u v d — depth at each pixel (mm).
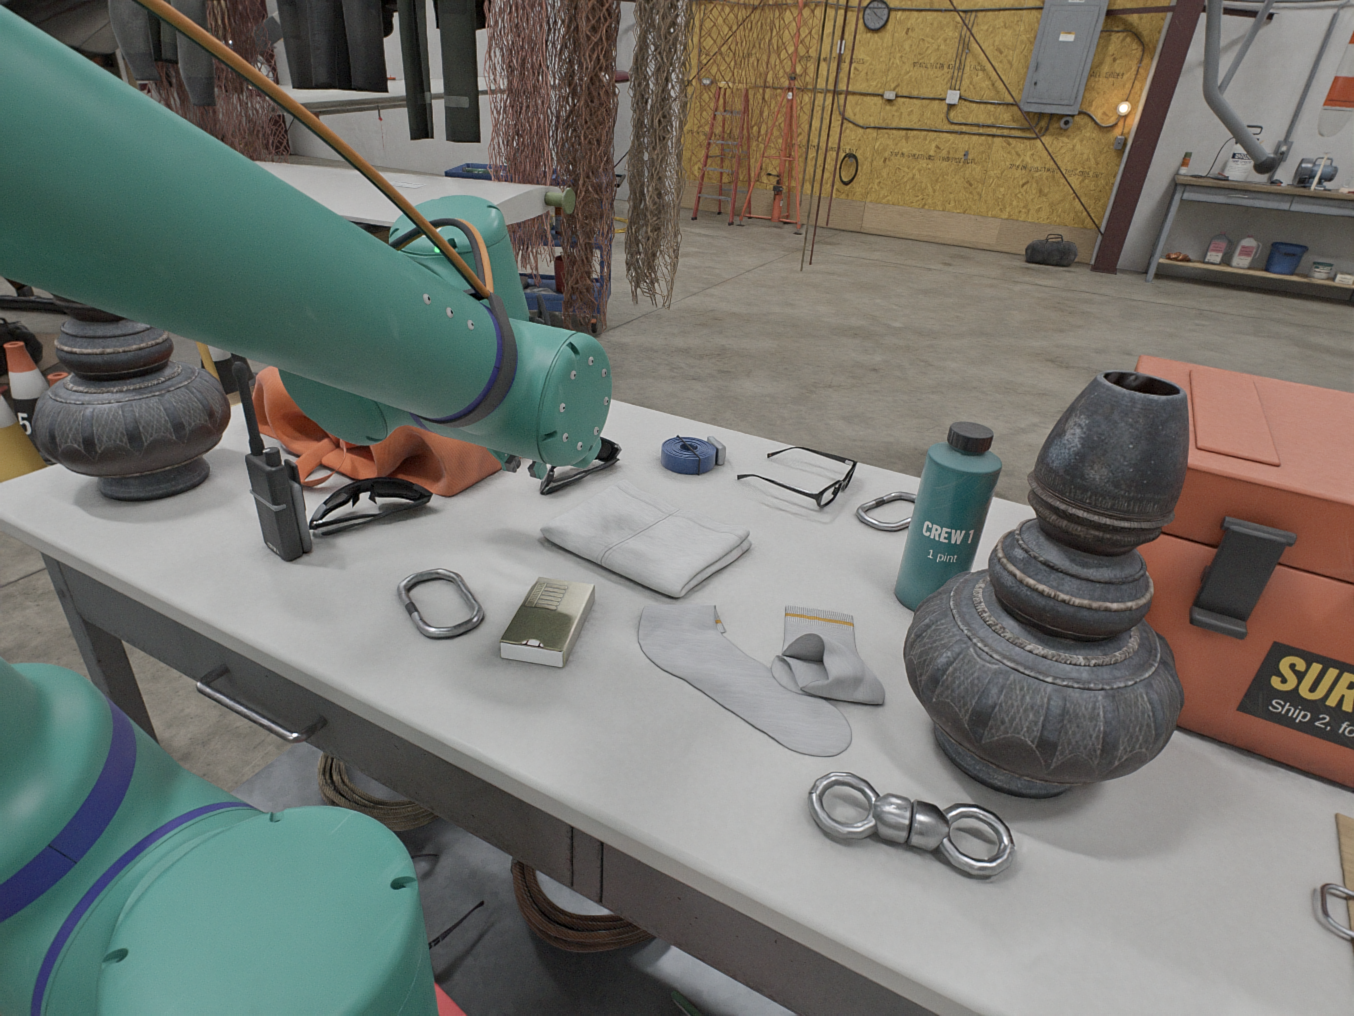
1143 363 864
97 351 877
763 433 3605
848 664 715
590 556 897
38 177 251
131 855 454
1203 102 7093
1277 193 6642
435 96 7422
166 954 400
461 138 2938
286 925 417
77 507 945
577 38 2830
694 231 8353
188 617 793
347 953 406
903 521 1014
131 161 274
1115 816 625
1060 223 7973
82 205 265
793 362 4565
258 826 470
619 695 714
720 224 8871
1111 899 559
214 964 397
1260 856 600
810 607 853
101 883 441
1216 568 625
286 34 2799
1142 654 582
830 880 559
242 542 899
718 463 1152
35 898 420
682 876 578
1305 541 604
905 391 4233
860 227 8907
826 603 861
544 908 1207
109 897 436
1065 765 556
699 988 1148
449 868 1295
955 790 639
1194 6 6401
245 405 810
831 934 527
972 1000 492
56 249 269
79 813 429
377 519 962
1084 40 7168
